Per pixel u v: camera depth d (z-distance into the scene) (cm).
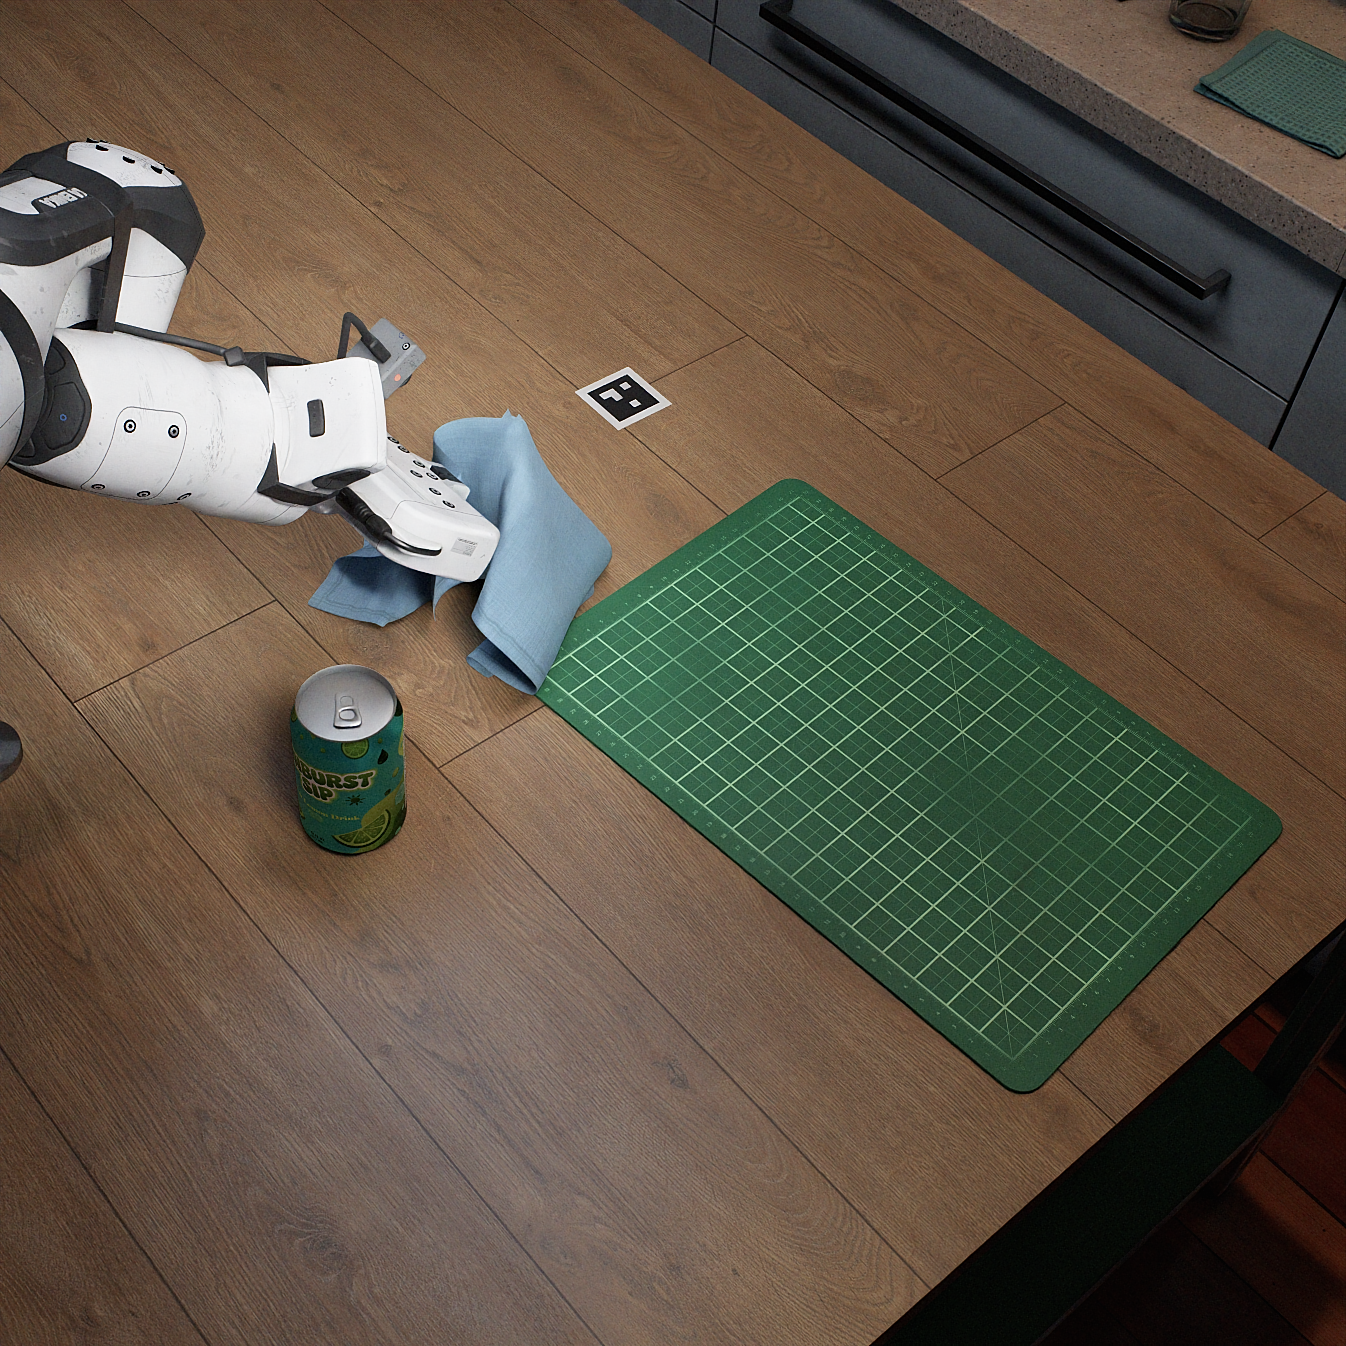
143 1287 96.8
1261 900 119.7
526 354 149.2
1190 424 150.7
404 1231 100.1
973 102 185.4
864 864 118.5
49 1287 96.4
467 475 124.3
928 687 128.9
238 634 127.0
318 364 103.7
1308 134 165.6
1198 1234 193.0
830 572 135.5
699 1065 108.2
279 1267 98.2
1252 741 128.7
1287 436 175.3
